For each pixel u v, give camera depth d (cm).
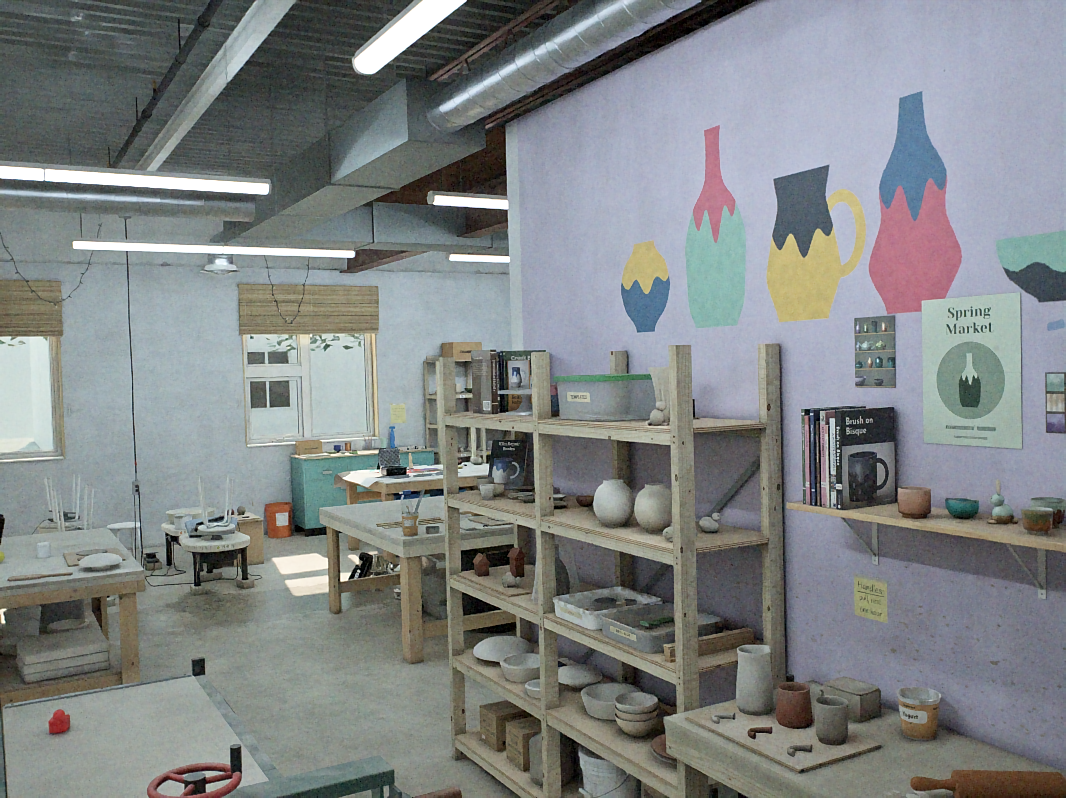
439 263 1230.5
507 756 431.5
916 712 265.2
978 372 260.4
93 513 1033.1
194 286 1079.8
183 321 1074.7
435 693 557.5
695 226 360.3
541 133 454.7
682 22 425.0
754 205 332.7
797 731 271.7
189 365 1078.5
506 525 647.2
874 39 286.0
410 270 1206.9
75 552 584.4
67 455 1020.0
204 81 652.5
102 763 250.8
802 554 319.8
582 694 378.2
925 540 277.6
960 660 269.1
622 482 352.7
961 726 269.7
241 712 535.1
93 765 249.6
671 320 375.2
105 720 282.2
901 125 278.9
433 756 466.9
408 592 613.0
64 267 1015.9
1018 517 252.3
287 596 810.2
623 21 336.3
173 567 946.7
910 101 275.9
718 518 334.6
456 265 1242.1
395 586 836.4
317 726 510.7
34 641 544.2
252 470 1114.1
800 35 311.3
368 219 836.5
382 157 506.9
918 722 265.3
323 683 581.0
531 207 465.6
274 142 837.3
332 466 1108.4
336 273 1158.9
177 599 810.4
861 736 266.8
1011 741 256.6
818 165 306.9
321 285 1143.4
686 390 304.6
